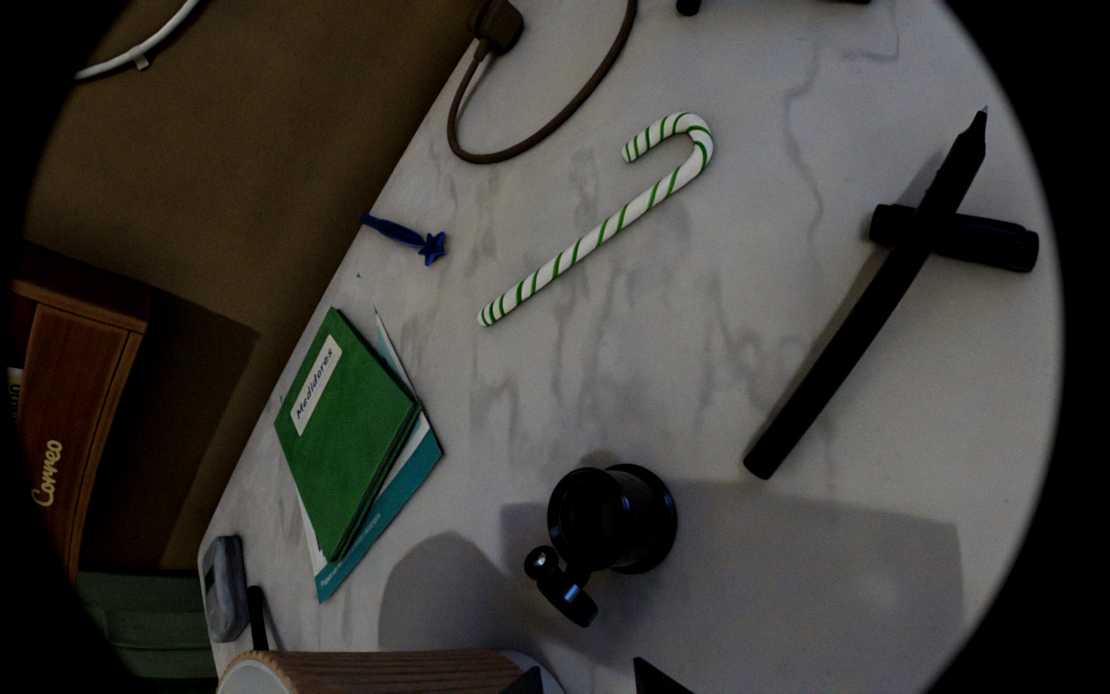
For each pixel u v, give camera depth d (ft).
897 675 0.364
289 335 1.454
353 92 1.227
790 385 0.516
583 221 0.797
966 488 0.380
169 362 1.265
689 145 0.702
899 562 0.399
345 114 1.244
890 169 0.504
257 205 1.222
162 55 0.926
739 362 0.561
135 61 0.885
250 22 1.004
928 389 0.426
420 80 1.316
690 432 0.574
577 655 0.575
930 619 0.364
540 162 0.919
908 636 0.371
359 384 1.034
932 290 0.446
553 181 0.877
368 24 1.161
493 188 0.995
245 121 1.107
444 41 1.297
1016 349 0.380
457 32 1.305
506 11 1.060
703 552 0.521
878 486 0.431
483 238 0.965
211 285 1.244
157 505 1.430
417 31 1.241
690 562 0.527
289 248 1.329
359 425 0.981
